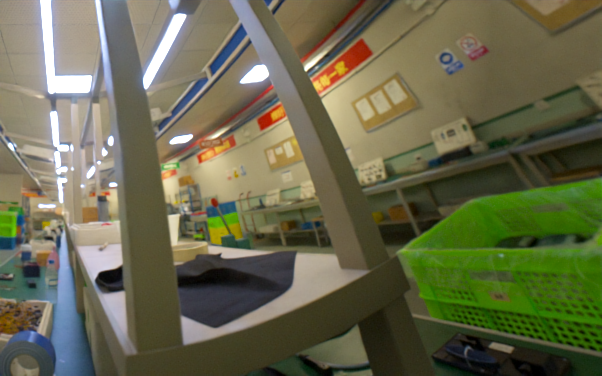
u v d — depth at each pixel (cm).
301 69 29.0
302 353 26.7
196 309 16.8
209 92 463.3
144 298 14.4
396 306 9.3
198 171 742.4
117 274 31.3
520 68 83.2
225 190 581.2
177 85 159.5
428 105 164.6
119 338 13.8
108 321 17.7
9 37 313.7
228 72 404.5
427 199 142.2
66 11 280.8
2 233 672.4
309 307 11.5
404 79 198.6
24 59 351.1
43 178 524.8
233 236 76.3
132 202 20.0
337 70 309.3
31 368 38.4
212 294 19.5
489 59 108.3
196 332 12.9
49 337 55.4
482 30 115.6
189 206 759.5
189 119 582.1
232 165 571.8
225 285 21.0
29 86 412.5
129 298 15.4
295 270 18.9
